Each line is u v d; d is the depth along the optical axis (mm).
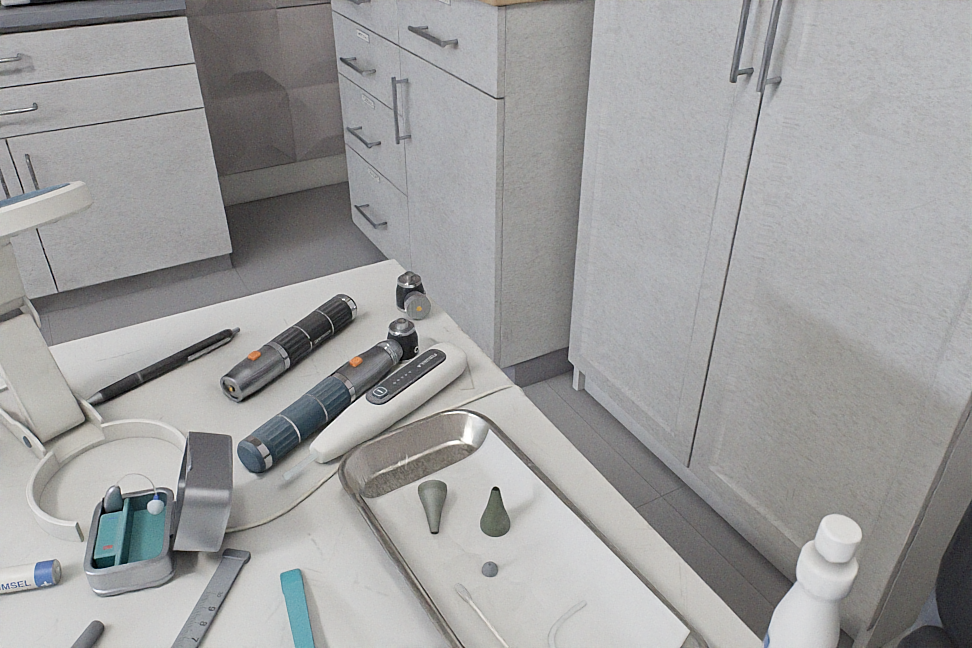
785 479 1258
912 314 978
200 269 2237
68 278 2004
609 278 1544
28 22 1688
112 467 550
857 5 932
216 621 445
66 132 1839
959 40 840
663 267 1386
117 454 561
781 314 1170
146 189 1992
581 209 1552
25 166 1831
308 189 2762
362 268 788
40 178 1859
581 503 522
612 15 1318
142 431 572
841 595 335
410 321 653
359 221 2301
